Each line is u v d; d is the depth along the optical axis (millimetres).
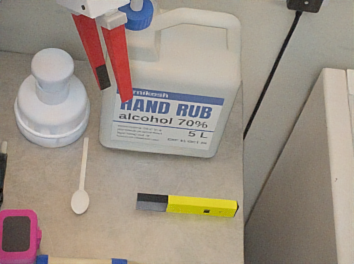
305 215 1219
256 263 1545
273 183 1472
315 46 1257
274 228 1422
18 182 1124
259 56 1283
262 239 1514
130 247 1097
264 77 1332
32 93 1133
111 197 1136
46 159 1153
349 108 1180
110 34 855
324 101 1183
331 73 1209
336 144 1134
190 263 1098
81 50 1281
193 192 1163
